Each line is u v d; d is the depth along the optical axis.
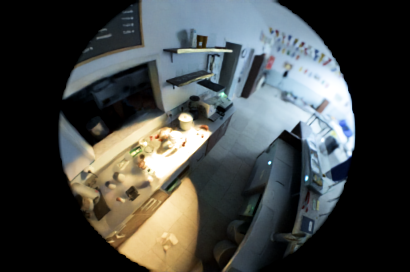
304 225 0.570
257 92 5.101
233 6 1.022
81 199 0.420
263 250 0.573
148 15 0.503
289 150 1.504
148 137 1.266
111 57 0.512
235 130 2.877
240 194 1.744
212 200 1.633
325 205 1.497
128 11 0.372
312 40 1.690
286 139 1.611
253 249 0.589
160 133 1.250
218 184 1.837
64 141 0.433
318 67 3.865
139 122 1.131
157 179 0.944
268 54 5.173
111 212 0.636
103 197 0.683
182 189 1.696
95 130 0.827
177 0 0.549
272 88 6.172
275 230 0.715
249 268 0.479
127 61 0.622
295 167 1.286
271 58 5.172
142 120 1.159
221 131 2.097
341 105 3.802
